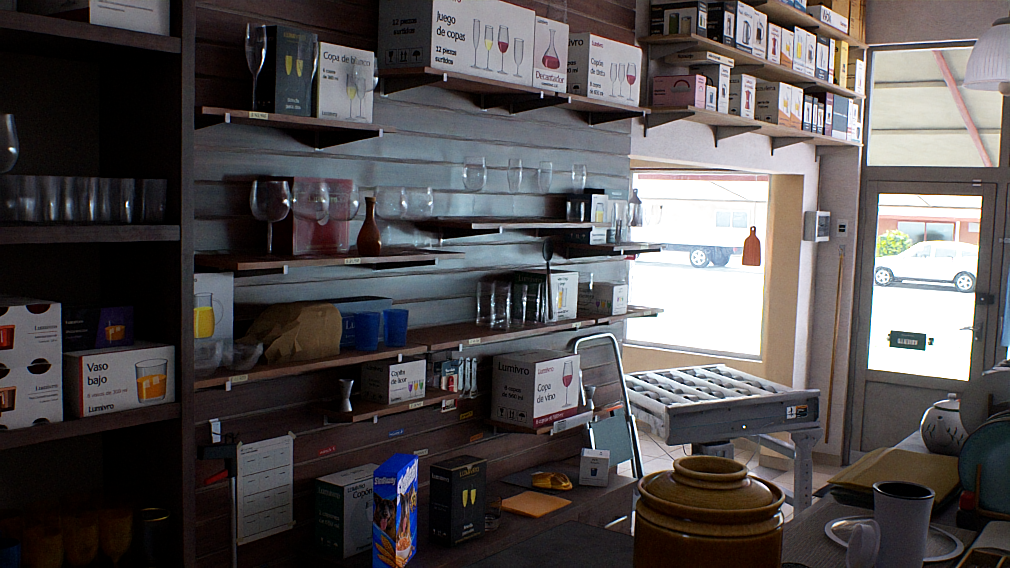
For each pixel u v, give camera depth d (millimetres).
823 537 1796
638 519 912
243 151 2756
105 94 2365
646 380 5667
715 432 5017
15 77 2208
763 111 5314
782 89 5286
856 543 1597
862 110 6511
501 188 3722
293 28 2649
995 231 6091
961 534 1823
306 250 2795
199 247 2646
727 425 5036
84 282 2391
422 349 3039
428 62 2979
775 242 6563
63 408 2101
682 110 4417
